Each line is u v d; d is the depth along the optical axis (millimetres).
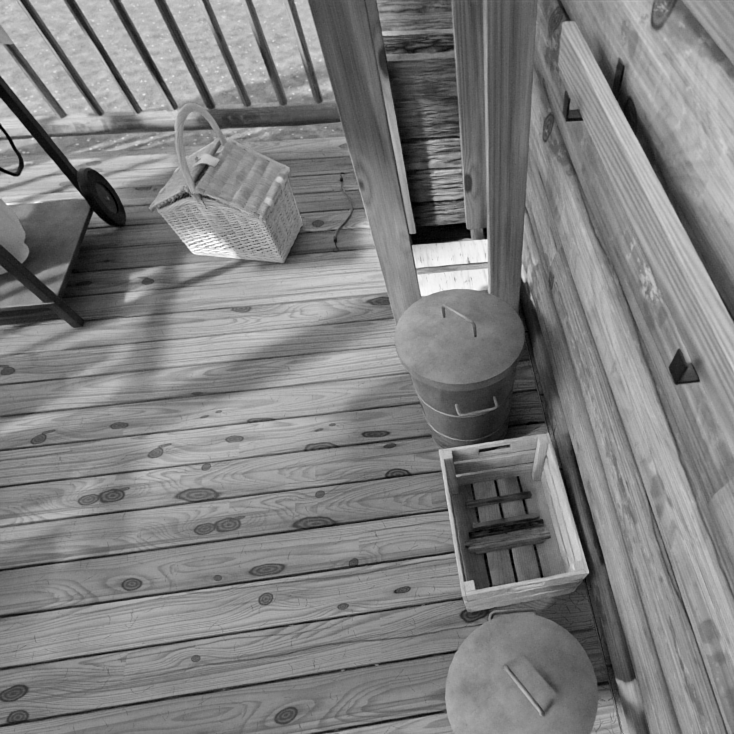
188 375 1370
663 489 607
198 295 1518
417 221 1540
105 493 1193
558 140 894
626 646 915
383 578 1108
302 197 1763
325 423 1304
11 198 1723
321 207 1738
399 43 1170
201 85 1657
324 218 1709
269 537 1148
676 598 650
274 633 1046
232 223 1453
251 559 1122
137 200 1733
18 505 1173
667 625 663
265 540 1145
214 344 1426
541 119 954
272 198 1457
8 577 1091
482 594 901
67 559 1114
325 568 1116
